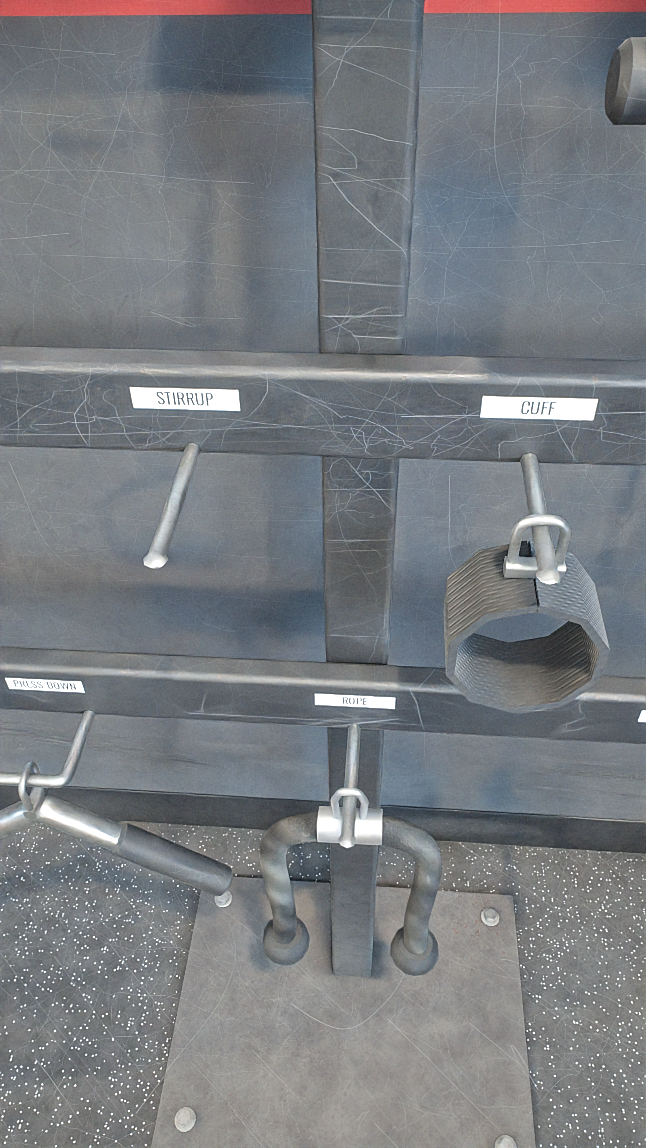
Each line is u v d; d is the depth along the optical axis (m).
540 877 1.416
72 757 0.789
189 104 0.703
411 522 0.991
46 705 0.829
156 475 0.973
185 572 1.077
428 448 0.587
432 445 0.585
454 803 1.391
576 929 1.350
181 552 1.053
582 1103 1.171
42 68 0.693
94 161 0.740
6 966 1.324
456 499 0.962
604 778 1.310
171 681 0.788
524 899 1.389
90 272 0.811
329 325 0.562
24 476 0.990
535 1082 1.191
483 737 1.263
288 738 1.304
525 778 1.325
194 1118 1.157
